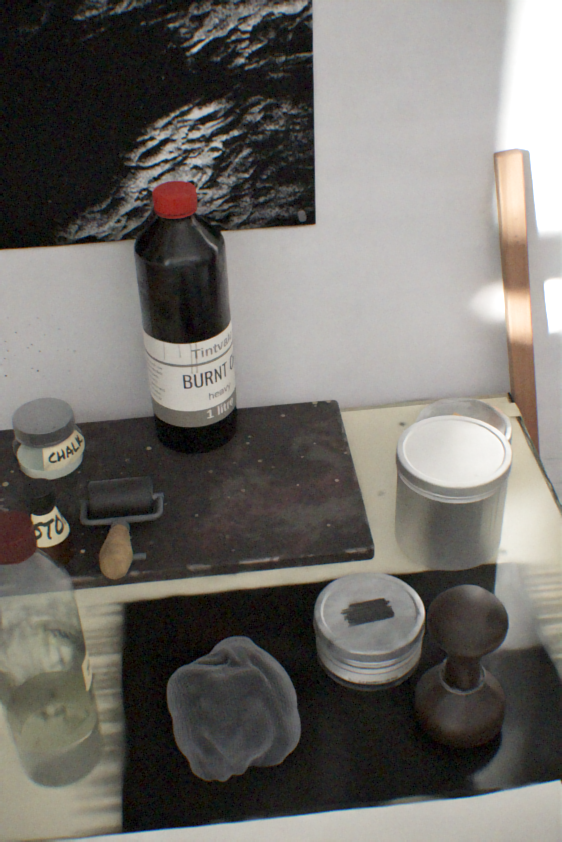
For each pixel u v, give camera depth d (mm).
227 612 1027
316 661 979
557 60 1092
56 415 1145
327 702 944
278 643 997
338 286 1217
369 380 1297
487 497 1013
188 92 1066
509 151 1135
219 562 1060
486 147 1139
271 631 1008
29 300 1185
